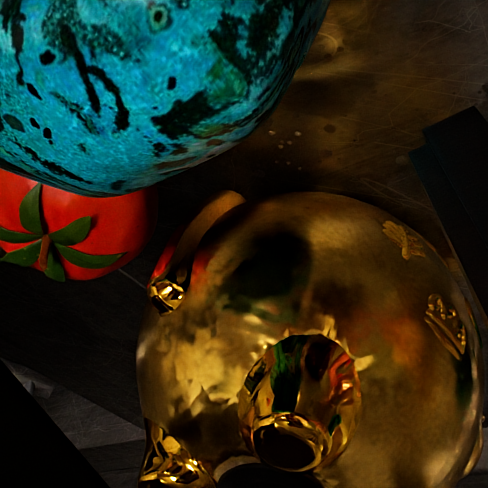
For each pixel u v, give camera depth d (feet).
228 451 0.654
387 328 0.641
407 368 0.641
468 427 0.698
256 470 0.647
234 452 0.652
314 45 0.685
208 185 0.877
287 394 0.600
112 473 1.837
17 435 0.271
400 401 0.638
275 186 0.858
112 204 0.735
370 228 0.697
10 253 0.791
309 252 0.664
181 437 0.682
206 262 0.696
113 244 0.756
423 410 0.649
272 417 0.590
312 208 0.713
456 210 0.193
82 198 0.722
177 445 0.685
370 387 0.628
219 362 0.647
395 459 0.647
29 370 1.890
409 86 0.705
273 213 0.713
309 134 0.780
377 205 0.855
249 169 0.841
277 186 0.857
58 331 1.263
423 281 0.681
